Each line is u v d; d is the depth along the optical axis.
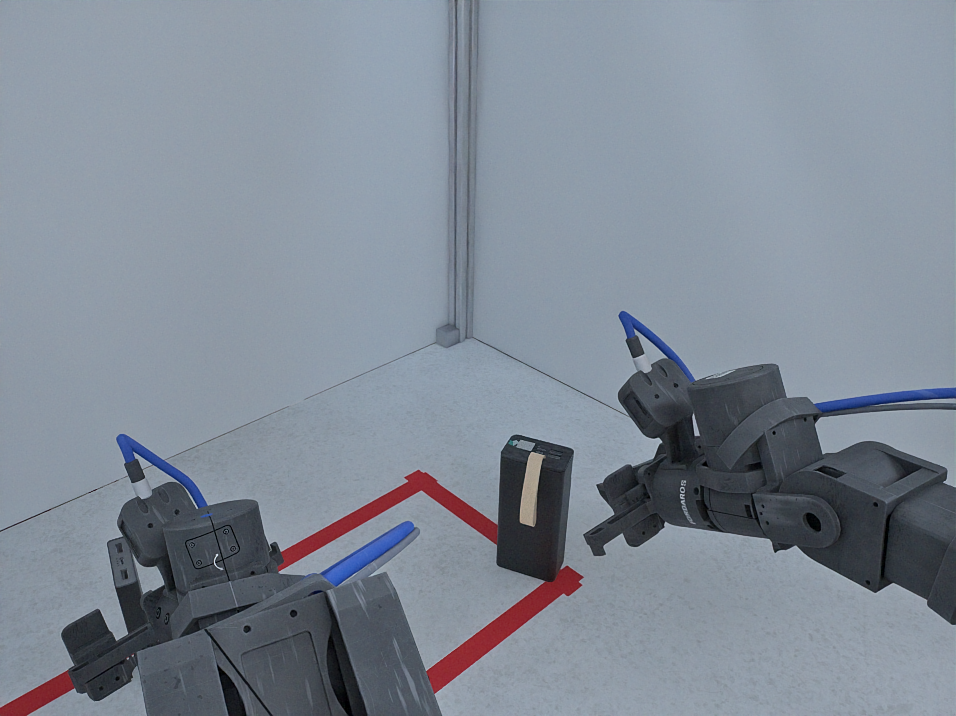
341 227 1.116
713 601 0.858
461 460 1.064
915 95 0.755
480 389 1.219
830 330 0.896
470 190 1.227
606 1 0.959
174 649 0.258
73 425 0.946
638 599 0.859
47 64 0.788
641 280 1.063
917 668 0.788
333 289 1.147
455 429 1.126
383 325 1.244
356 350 1.223
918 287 0.812
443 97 1.159
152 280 0.948
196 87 0.900
